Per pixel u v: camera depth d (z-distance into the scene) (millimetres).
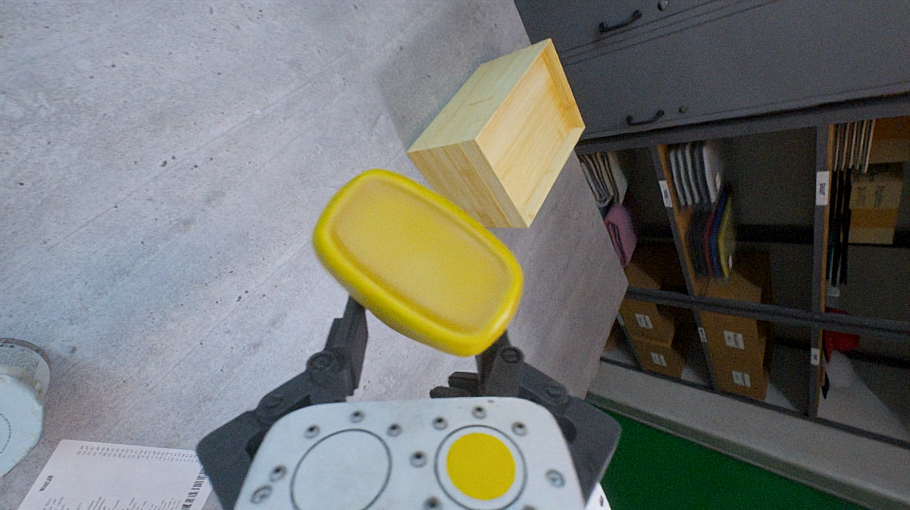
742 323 1639
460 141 511
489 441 117
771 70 911
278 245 470
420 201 119
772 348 2151
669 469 2251
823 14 793
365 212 116
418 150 574
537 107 624
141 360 383
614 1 975
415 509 98
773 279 1948
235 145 431
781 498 1936
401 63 583
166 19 381
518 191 601
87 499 360
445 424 121
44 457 339
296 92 475
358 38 530
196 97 402
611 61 1091
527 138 610
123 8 358
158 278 389
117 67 358
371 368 576
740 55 920
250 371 455
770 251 1833
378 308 113
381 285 111
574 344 1028
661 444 2357
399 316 111
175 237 397
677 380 2347
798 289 1913
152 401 391
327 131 506
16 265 321
